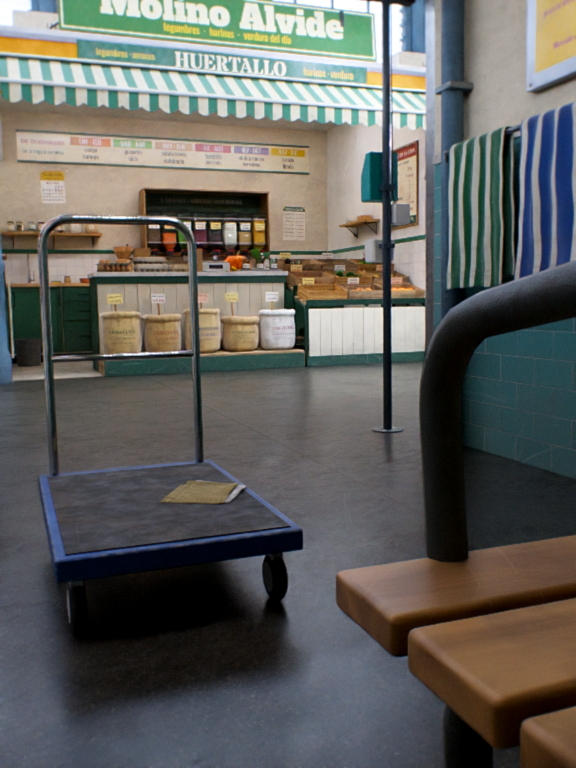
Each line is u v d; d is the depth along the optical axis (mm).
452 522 488
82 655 1345
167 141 9073
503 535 1980
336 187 9574
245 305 7430
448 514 488
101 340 6982
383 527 2069
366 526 2081
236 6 6701
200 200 9266
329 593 1609
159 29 6463
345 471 2756
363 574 469
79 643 1393
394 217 3483
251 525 1534
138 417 4166
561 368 2607
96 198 8863
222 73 6510
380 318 7429
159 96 6022
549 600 440
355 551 1876
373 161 3483
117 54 6305
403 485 2533
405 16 10167
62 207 8742
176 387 5626
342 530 2049
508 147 2690
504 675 341
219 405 4594
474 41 2997
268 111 6341
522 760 305
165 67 6336
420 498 2363
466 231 2887
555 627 389
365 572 473
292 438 3441
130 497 1775
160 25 6467
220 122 9180
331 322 7254
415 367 6917
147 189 8738
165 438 3500
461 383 490
